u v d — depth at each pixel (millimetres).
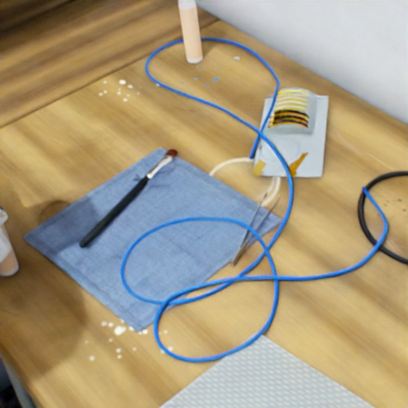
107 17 1169
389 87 929
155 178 899
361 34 925
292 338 728
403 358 700
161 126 971
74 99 1030
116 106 1010
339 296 757
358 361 703
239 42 1085
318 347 718
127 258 819
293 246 808
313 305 752
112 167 926
